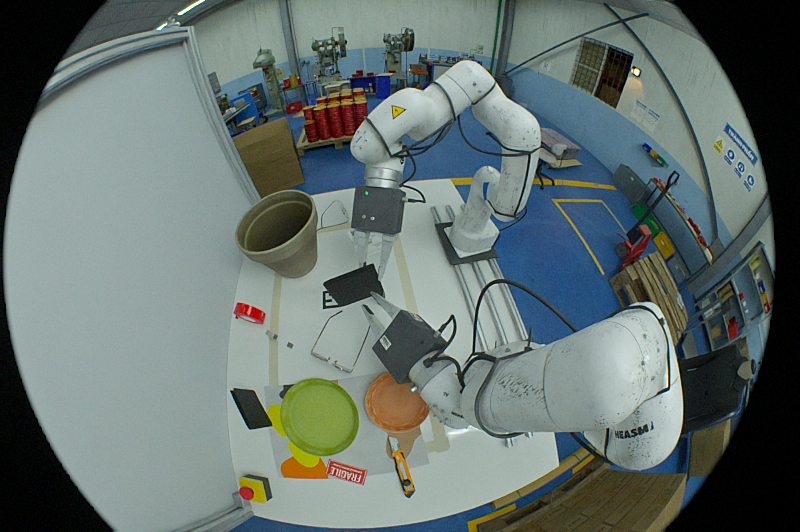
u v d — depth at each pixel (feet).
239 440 1.206
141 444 0.353
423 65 13.874
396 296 2.053
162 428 0.593
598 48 4.992
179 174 1.228
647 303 0.313
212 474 0.757
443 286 2.099
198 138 1.414
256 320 1.743
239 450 1.146
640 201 6.798
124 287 0.662
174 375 0.927
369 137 1.062
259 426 1.174
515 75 14.842
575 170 8.375
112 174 0.511
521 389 0.411
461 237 2.075
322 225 2.602
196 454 0.746
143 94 0.548
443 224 2.448
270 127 6.388
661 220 5.830
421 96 0.911
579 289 4.566
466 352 1.723
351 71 16.113
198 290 1.464
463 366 0.951
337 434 1.331
